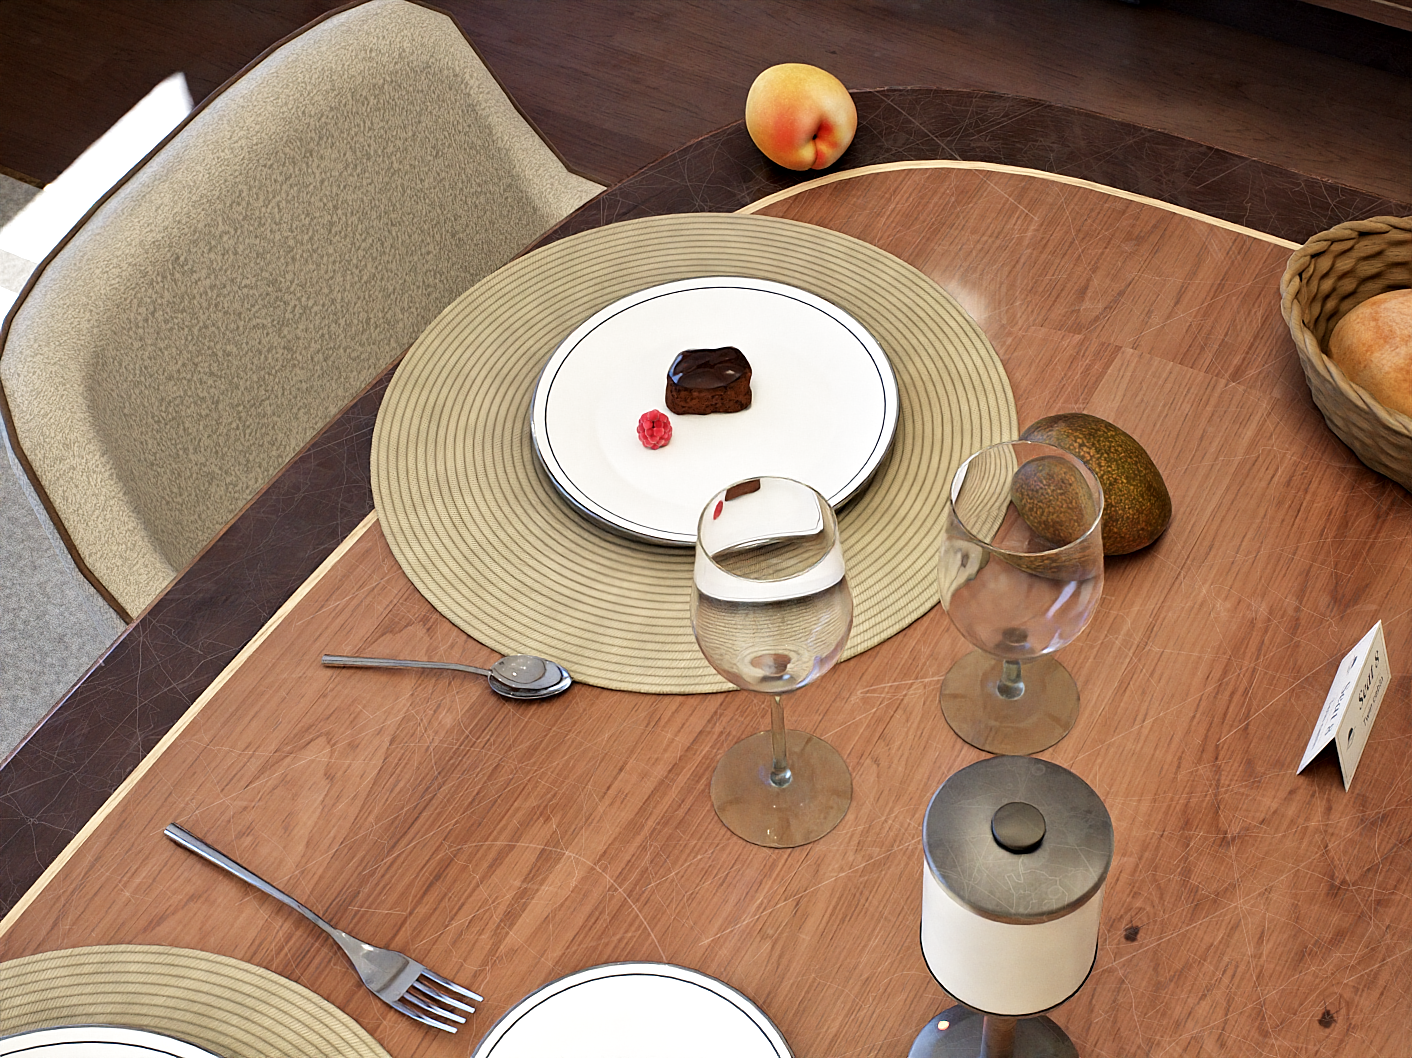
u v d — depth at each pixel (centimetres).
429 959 110.4
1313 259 129.3
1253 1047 105.2
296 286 150.8
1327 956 108.1
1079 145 146.8
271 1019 108.3
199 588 126.3
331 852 114.6
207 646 123.6
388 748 118.6
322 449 132.7
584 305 139.0
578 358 134.1
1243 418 130.7
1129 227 141.6
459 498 129.3
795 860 113.0
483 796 116.4
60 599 223.4
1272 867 111.4
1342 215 141.4
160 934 112.0
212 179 141.1
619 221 144.3
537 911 111.8
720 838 114.0
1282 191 143.1
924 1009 107.3
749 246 141.7
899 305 137.7
